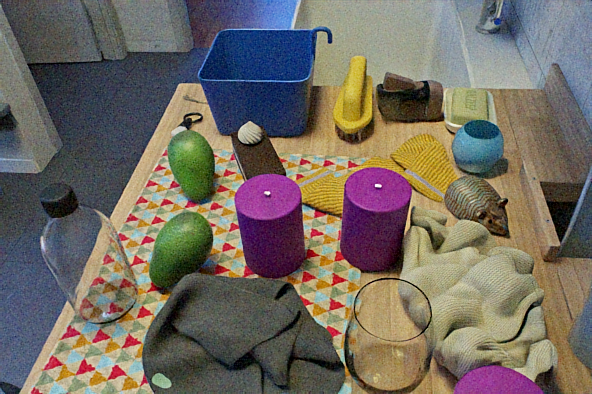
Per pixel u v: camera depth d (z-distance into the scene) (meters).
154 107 2.624
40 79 2.880
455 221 0.695
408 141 0.818
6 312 1.751
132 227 0.707
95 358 0.565
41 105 2.249
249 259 0.626
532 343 0.522
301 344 0.540
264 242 0.588
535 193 0.684
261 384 0.533
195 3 3.539
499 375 0.427
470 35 1.158
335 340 0.568
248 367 0.533
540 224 0.652
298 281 0.628
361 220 0.581
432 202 0.723
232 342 0.527
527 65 1.043
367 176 0.606
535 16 1.006
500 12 1.075
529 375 0.483
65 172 2.279
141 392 0.534
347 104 0.796
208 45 3.086
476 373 0.429
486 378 0.426
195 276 0.577
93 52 2.939
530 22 1.035
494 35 1.153
